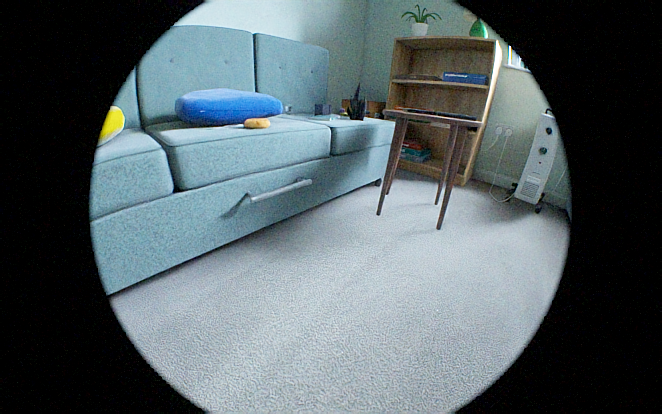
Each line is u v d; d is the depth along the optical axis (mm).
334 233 912
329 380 416
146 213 493
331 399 381
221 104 693
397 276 705
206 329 495
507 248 862
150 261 536
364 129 1071
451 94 1630
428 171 1694
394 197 1288
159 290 581
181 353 429
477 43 1213
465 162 1733
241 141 626
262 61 1149
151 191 487
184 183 547
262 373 418
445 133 1769
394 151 921
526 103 1306
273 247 808
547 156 996
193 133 598
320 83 1518
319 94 1551
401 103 1883
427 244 874
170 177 522
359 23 1857
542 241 914
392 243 870
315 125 859
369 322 549
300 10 1398
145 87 790
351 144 1035
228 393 371
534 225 1057
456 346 484
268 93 1257
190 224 594
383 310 584
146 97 811
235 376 405
